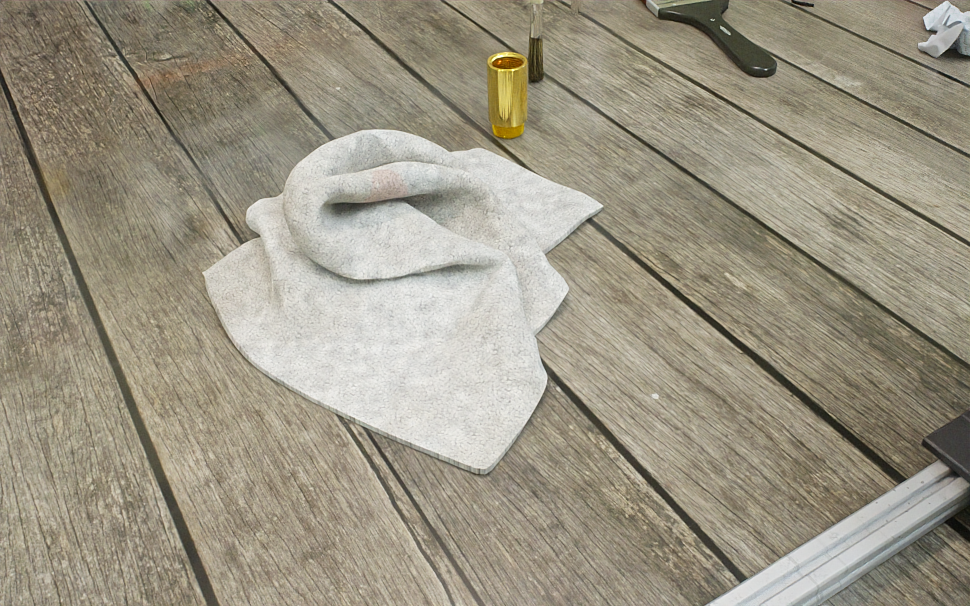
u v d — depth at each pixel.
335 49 0.887
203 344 0.572
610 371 0.543
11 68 0.878
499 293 0.558
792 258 0.619
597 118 0.770
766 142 0.732
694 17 0.895
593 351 0.556
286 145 0.753
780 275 0.605
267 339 0.568
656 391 0.529
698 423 0.510
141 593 0.440
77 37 0.927
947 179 0.684
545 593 0.433
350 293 0.587
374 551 0.453
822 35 0.876
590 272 0.614
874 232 0.638
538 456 0.496
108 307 0.603
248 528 0.466
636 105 0.784
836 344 0.554
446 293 0.579
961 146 0.718
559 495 0.476
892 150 0.717
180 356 0.565
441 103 0.798
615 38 0.885
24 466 0.502
